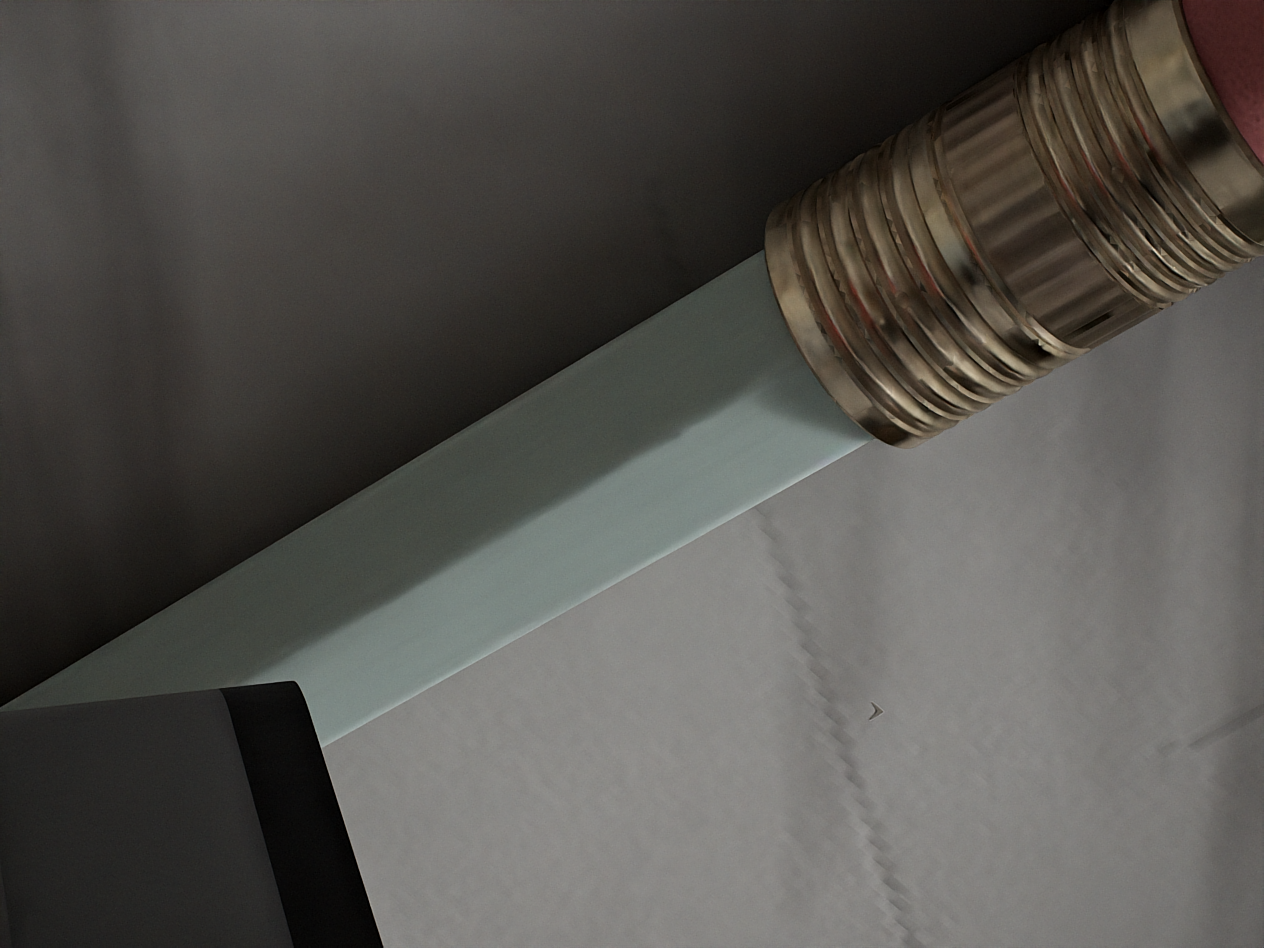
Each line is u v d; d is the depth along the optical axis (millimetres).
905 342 107
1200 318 117
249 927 64
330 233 117
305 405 122
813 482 123
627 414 112
